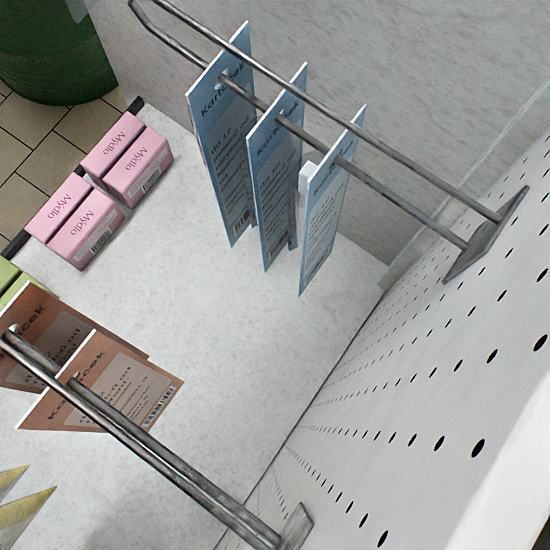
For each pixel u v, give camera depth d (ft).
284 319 2.342
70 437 2.217
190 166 2.506
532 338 0.412
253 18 1.535
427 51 1.238
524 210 0.747
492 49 1.128
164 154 2.394
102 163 2.297
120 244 2.412
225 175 1.268
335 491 0.713
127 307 2.346
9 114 7.255
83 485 2.175
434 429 0.489
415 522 0.394
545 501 0.331
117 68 2.470
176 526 2.143
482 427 0.390
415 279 1.518
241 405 2.254
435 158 1.547
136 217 2.443
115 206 2.289
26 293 0.852
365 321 2.376
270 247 1.505
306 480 1.013
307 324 2.338
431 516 0.375
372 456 0.644
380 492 0.521
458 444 0.412
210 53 1.841
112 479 2.181
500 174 1.261
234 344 2.314
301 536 0.701
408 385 0.708
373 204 2.012
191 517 2.152
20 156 7.116
